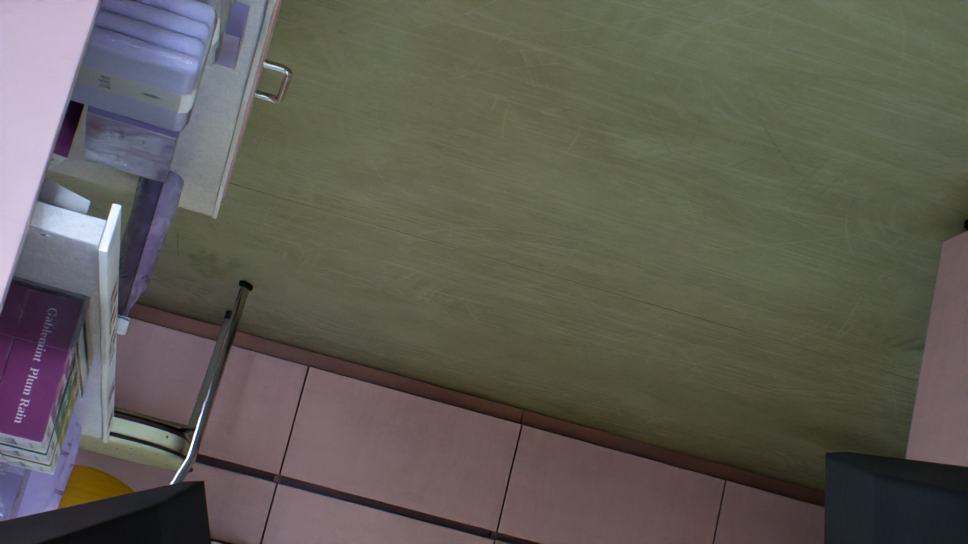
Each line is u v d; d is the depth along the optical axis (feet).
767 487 15.933
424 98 8.151
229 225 11.486
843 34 6.384
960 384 7.470
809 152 7.641
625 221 9.291
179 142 6.605
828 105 7.072
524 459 15.402
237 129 6.230
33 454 4.401
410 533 15.036
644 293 10.650
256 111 8.956
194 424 14.022
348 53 7.808
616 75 7.302
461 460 15.275
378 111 8.493
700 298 10.453
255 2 5.009
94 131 5.670
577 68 7.329
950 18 6.052
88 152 5.944
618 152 8.240
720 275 9.866
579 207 9.243
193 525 0.378
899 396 11.681
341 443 15.074
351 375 15.308
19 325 4.108
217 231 11.731
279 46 7.933
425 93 8.080
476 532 15.311
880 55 6.485
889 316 9.860
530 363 13.526
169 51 3.984
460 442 15.308
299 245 11.564
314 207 10.529
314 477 14.959
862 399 12.026
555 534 15.316
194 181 7.110
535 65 7.410
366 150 9.158
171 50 3.987
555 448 15.487
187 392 14.878
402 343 13.961
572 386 14.018
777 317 10.457
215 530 14.678
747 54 6.767
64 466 6.840
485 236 10.247
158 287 14.108
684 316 10.965
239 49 5.256
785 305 10.154
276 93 8.596
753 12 6.384
